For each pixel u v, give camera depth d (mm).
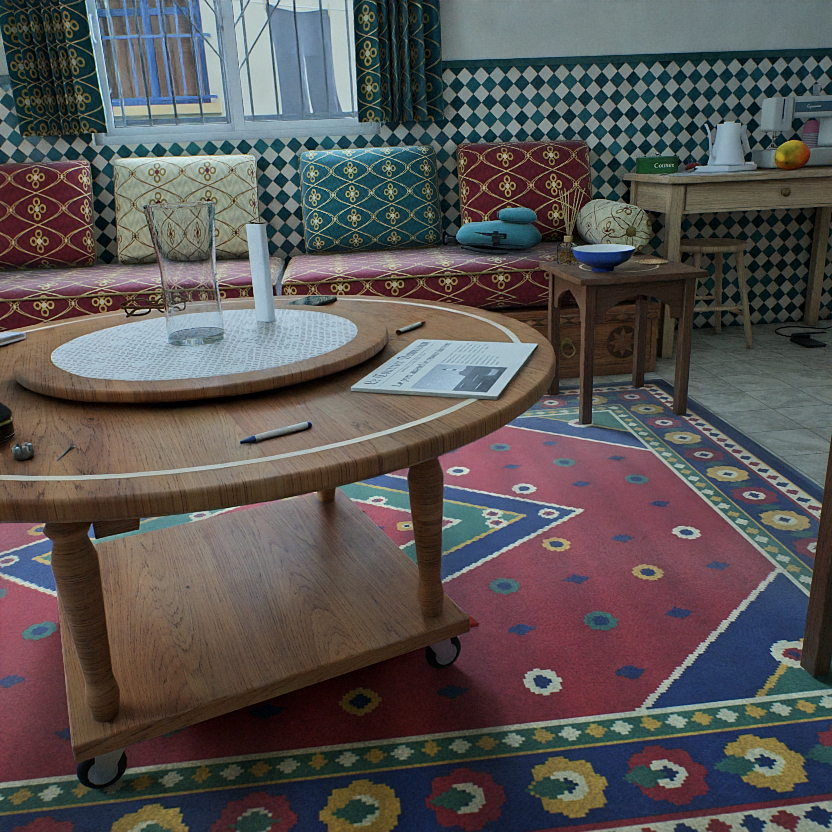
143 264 3225
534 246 3276
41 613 1615
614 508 1966
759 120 3521
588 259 2449
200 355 1202
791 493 2006
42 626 1570
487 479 2170
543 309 2997
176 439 935
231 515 1740
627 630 1475
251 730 1260
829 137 3312
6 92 3154
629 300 3095
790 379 2953
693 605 1545
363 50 3159
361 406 1027
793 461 2215
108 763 1135
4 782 1176
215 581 1471
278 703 1319
